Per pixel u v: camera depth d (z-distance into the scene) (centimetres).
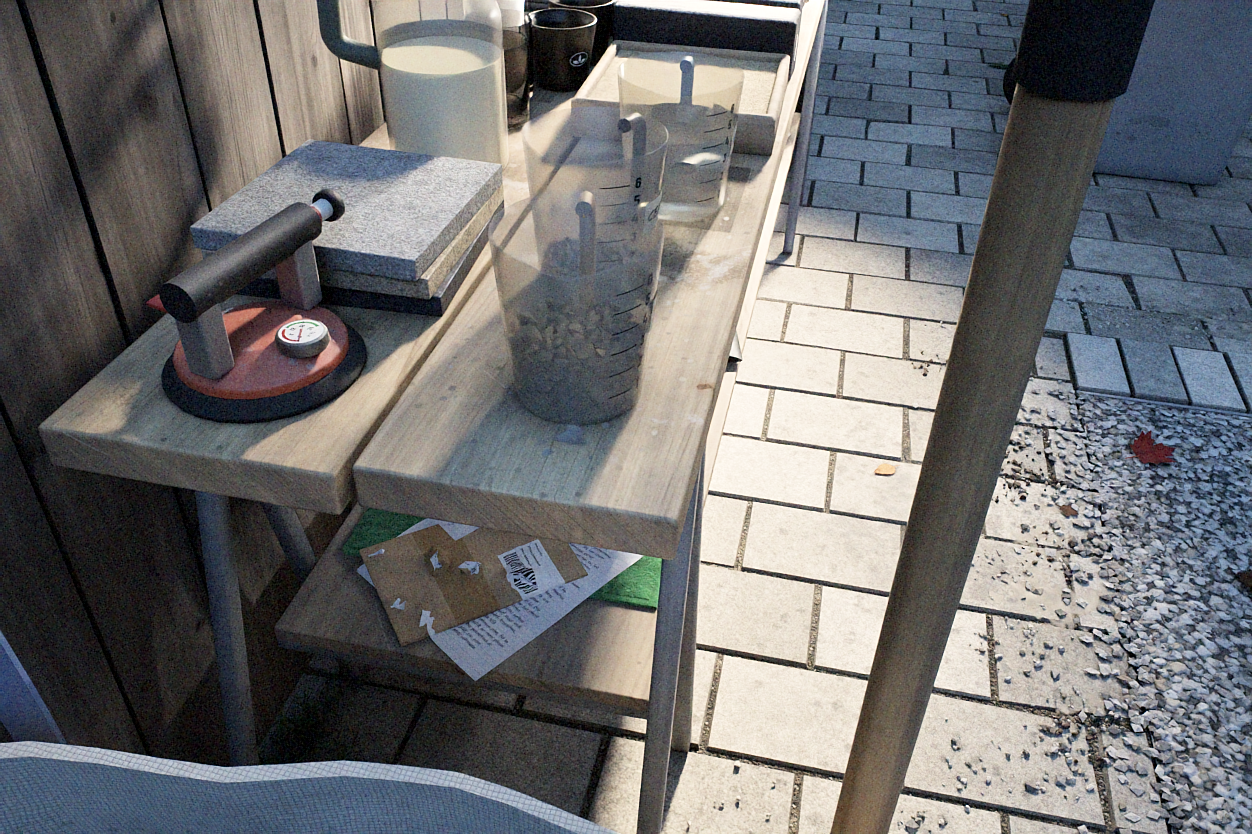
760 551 155.6
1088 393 191.3
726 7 134.6
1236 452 176.5
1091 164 36.2
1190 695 134.8
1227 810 121.1
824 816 120.4
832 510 163.7
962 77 334.3
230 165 97.3
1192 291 223.8
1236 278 229.2
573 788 122.7
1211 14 243.7
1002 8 402.0
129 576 91.6
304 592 110.4
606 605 110.0
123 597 91.2
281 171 94.6
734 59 131.3
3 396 74.0
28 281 74.7
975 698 135.2
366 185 92.6
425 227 86.3
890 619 51.2
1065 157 35.4
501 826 51.0
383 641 105.3
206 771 49.6
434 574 112.0
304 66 107.5
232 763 106.5
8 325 73.5
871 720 55.2
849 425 181.6
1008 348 40.1
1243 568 153.8
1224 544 157.7
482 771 124.2
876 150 283.3
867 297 217.9
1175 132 262.3
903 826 119.6
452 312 87.5
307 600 109.5
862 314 212.5
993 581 151.7
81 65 76.5
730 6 135.0
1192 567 153.9
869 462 173.4
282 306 81.1
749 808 121.2
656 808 96.9
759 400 187.3
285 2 102.2
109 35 78.9
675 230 100.1
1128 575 152.8
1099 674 138.5
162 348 81.4
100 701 90.0
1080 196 36.8
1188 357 201.1
